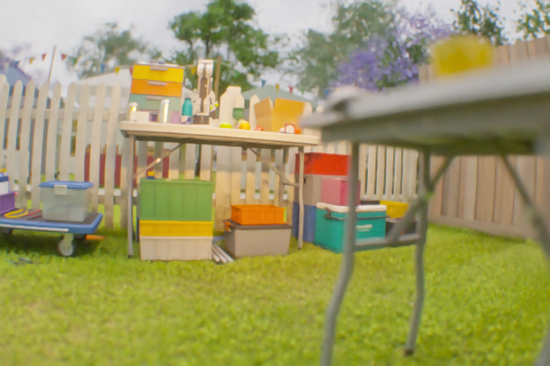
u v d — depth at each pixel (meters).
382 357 0.763
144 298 1.119
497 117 0.305
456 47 0.363
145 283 1.261
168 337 0.852
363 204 2.150
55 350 0.621
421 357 0.764
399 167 3.161
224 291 1.272
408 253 2.006
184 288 1.289
